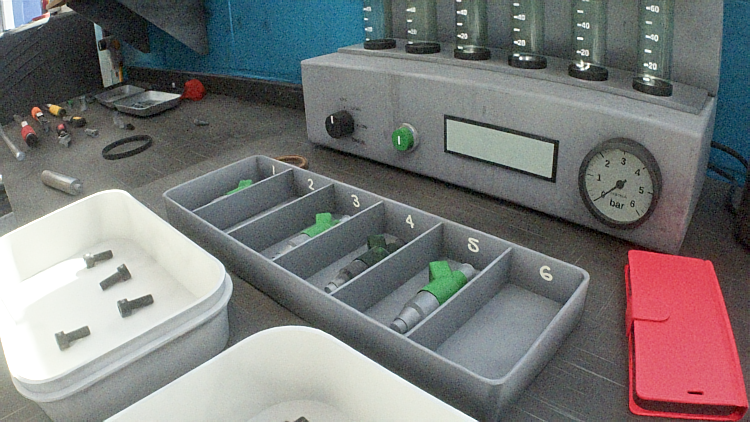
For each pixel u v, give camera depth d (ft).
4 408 0.792
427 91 1.512
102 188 2.299
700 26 1.205
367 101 1.713
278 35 3.316
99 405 0.769
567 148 1.243
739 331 0.855
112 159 2.691
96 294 1.164
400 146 1.626
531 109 1.279
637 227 1.166
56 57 4.882
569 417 0.764
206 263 1.035
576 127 1.200
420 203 1.536
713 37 1.185
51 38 4.749
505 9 1.716
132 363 0.801
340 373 0.781
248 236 1.271
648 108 1.126
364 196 1.372
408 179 1.702
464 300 0.970
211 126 3.069
